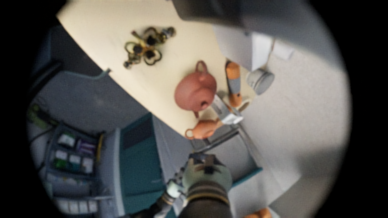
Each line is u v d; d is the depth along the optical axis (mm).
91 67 438
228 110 209
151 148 1018
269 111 338
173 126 343
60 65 259
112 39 83
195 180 110
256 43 74
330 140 80
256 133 528
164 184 731
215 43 144
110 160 1011
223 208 55
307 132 167
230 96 270
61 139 615
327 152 86
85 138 1035
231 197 474
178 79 181
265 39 71
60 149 532
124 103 1077
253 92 356
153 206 229
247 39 77
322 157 103
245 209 389
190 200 78
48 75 173
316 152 131
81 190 629
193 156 208
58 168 406
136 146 1085
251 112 492
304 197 97
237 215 382
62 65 279
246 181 499
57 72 250
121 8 59
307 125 164
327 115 89
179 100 171
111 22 66
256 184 460
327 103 85
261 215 288
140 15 76
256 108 428
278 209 145
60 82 447
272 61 214
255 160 508
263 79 195
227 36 105
